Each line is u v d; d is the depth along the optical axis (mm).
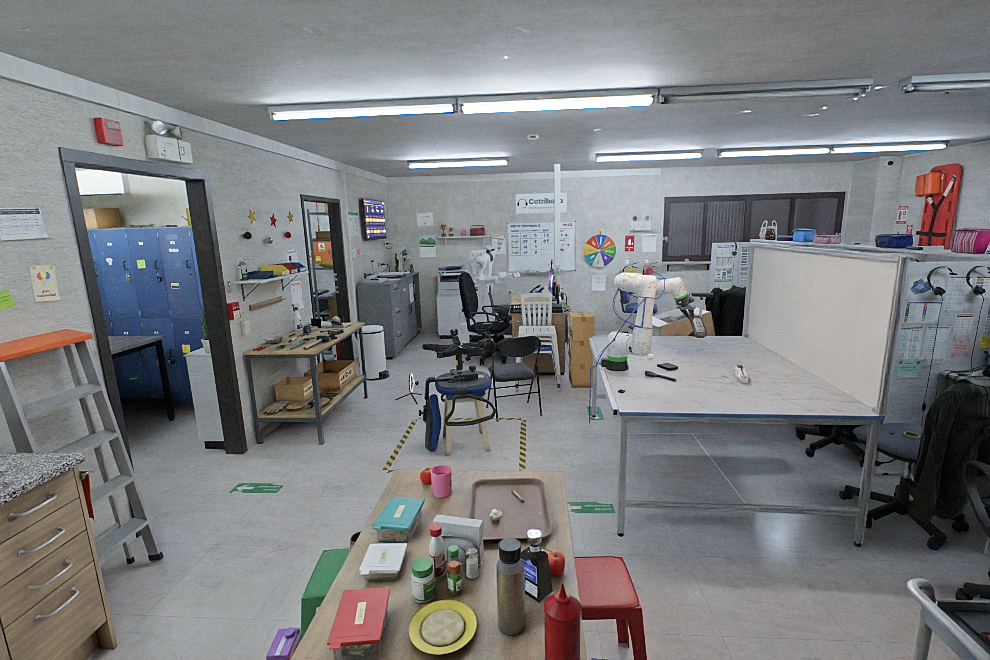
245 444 3947
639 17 1955
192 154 3386
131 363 4783
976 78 2850
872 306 2550
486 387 3717
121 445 2530
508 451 3841
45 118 2363
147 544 2644
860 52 2445
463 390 3625
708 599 2289
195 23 1900
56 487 1853
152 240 4509
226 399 3822
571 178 7626
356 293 6508
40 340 2243
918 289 3077
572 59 2434
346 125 3835
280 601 2348
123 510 2787
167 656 2059
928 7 1933
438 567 1392
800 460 3575
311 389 4476
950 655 1966
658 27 2061
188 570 2581
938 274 3051
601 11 1890
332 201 5727
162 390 4820
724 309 5130
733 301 5018
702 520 2892
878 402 2463
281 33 2018
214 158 3621
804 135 4881
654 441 3947
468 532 1454
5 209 2179
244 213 3991
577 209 7716
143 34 1991
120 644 2126
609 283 7919
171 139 3087
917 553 2562
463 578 1415
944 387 3192
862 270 2631
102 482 2654
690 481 3328
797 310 3326
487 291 6856
